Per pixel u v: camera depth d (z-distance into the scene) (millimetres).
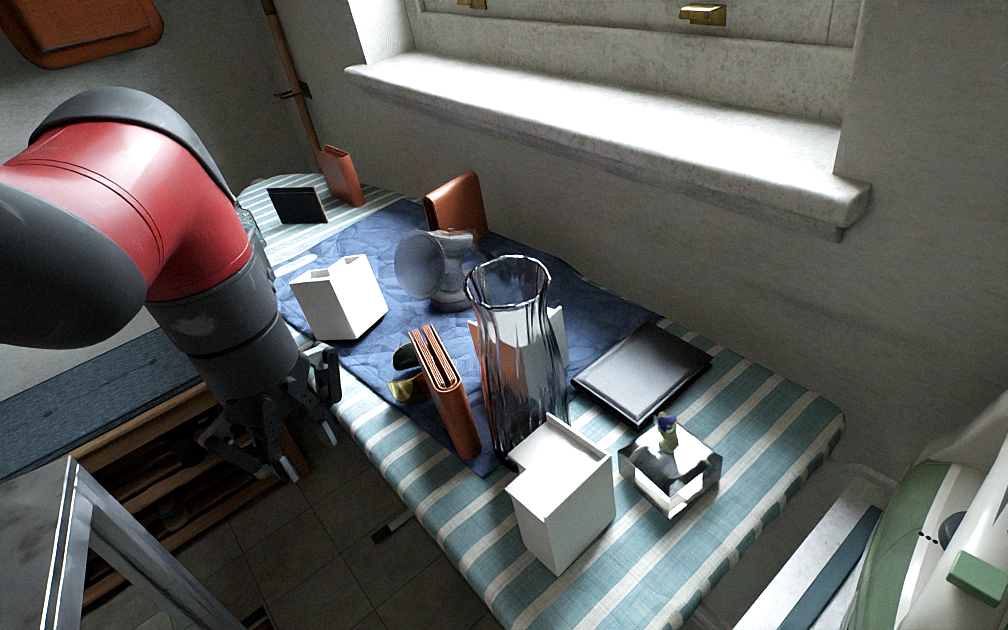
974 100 390
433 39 1066
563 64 835
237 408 463
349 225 1008
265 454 502
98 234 262
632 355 613
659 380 582
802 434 527
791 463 505
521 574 457
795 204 489
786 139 560
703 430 546
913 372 525
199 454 1492
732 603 1019
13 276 238
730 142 573
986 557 290
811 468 509
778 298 603
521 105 760
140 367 1442
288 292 849
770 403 561
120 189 288
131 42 1219
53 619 521
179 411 1385
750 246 598
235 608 1414
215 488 1658
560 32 808
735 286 642
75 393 1389
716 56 641
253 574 1481
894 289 500
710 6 623
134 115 331
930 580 301
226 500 1617
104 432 1293
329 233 994
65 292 253
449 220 832
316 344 534
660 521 477
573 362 643
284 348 459
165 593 799
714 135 592
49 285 247
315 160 1652
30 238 239
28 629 503
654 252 718
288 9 1250
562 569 450
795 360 627
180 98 1451
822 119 585
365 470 1702
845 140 470
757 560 886
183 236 350
